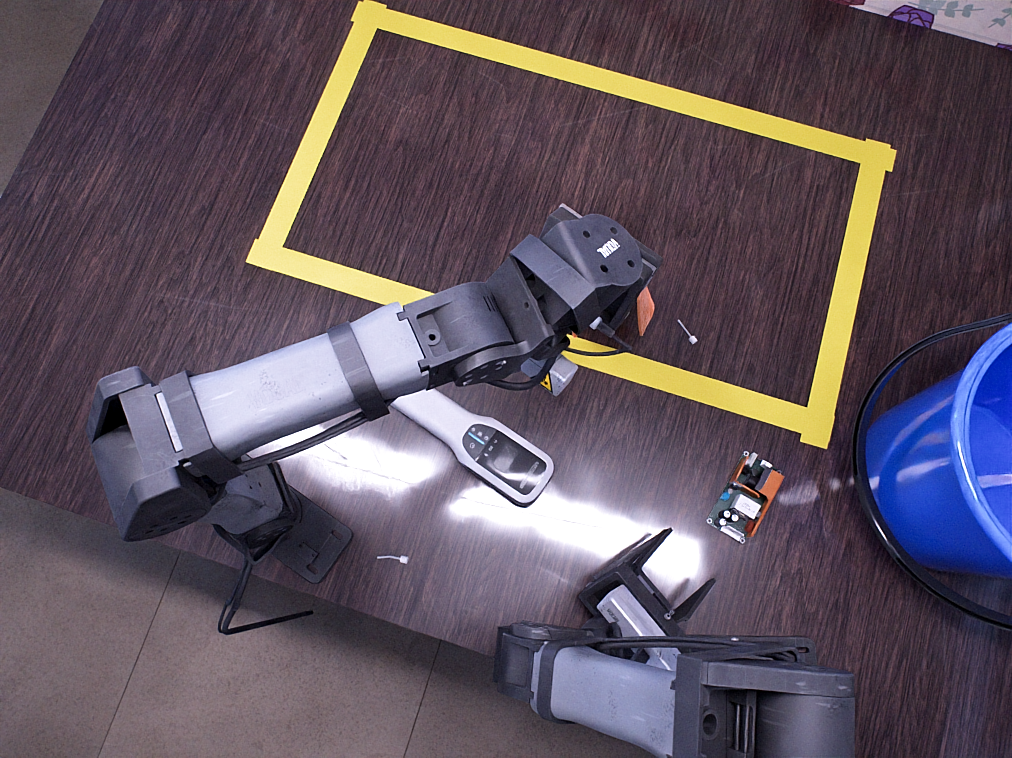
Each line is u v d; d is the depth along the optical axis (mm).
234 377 507
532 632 683
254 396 505
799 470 940
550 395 961
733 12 1090
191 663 1615
